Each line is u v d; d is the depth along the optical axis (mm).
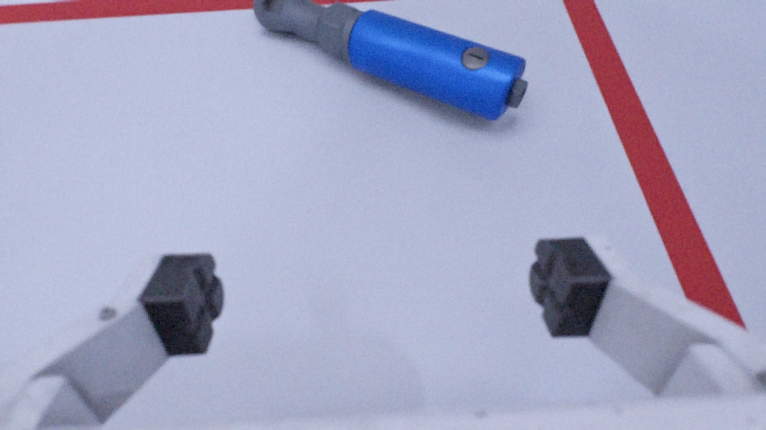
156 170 283
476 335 229
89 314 79
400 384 219
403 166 279
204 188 276
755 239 250
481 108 262
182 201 272
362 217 263
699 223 255
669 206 261
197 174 281
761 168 271
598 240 94
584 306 88
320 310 238
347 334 231
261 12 316
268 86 314
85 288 247
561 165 276
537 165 277
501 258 249
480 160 280
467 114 297
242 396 219
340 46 295
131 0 362
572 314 89
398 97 306
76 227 266
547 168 276
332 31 291
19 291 248
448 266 247
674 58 316
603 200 264
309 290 243
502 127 292
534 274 102
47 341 73
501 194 268
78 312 241
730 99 297
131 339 81
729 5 340
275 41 335
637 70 311
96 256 256
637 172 272
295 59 326
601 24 334
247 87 314
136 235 262
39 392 64
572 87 306
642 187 267
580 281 84
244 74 320
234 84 316
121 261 254
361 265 249
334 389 219
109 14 355
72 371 72
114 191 277
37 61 333
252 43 335
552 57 320
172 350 91
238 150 289
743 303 233
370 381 220
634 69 312
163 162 286
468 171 276
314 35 308
